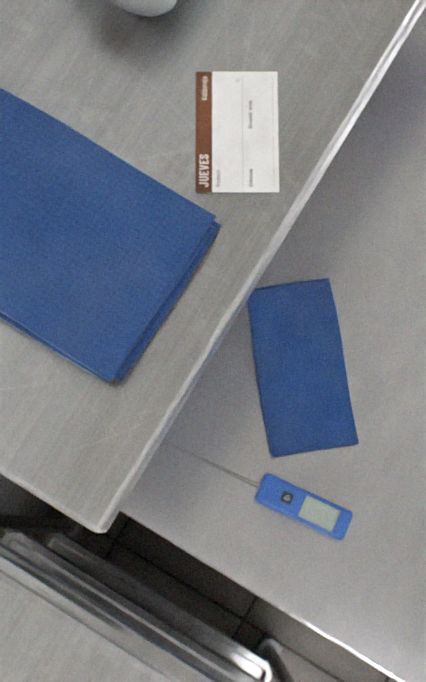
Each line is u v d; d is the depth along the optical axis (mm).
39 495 457
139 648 869
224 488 1001
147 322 461
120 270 457
